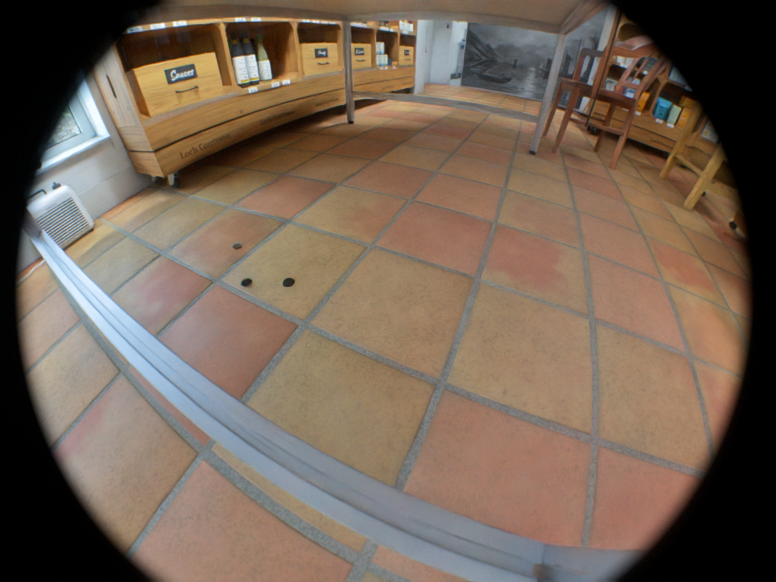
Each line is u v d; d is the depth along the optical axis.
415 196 0.959
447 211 0.884
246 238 0.778
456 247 0.747
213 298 0.608
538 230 0.825
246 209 0.906
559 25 0.897
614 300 0.614
